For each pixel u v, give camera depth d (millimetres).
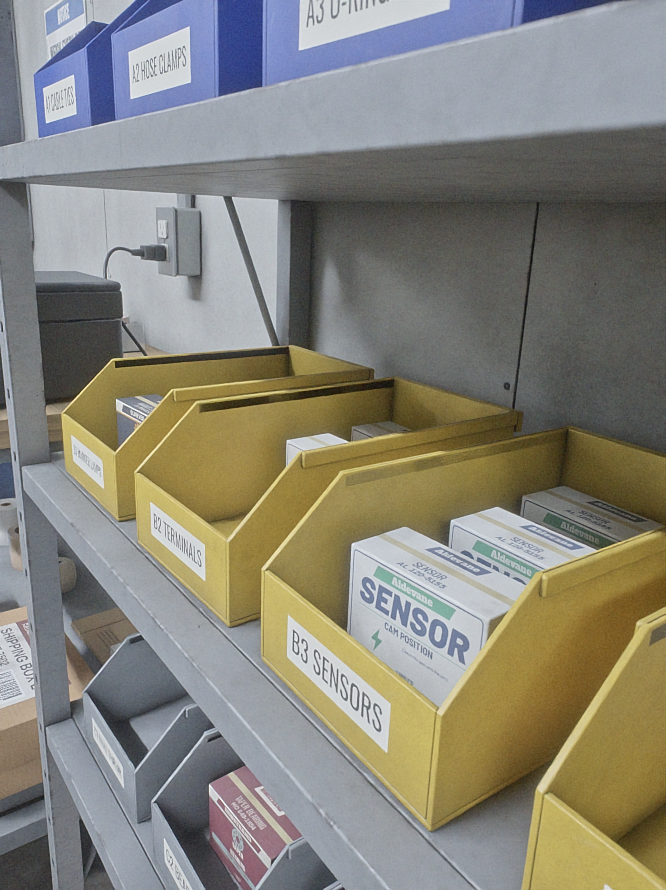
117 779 824
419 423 754
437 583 417
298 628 429
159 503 586
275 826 688
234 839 707
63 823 988
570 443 606
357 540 498
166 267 1258
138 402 787
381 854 337
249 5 412
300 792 375
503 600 401
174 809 748
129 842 765
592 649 394
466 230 756
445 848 342
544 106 197
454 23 268
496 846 345
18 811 1169
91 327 1015
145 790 781
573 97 190
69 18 1607
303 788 374
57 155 549
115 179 574
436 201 756
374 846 342
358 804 365
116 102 538
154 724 934
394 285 861
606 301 635
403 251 839
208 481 667
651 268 597
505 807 368
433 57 227
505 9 249
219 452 666
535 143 215
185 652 486
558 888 287
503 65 206
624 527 508
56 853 994
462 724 340
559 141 208
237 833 700
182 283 1343
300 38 341
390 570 437
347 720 398
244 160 330
